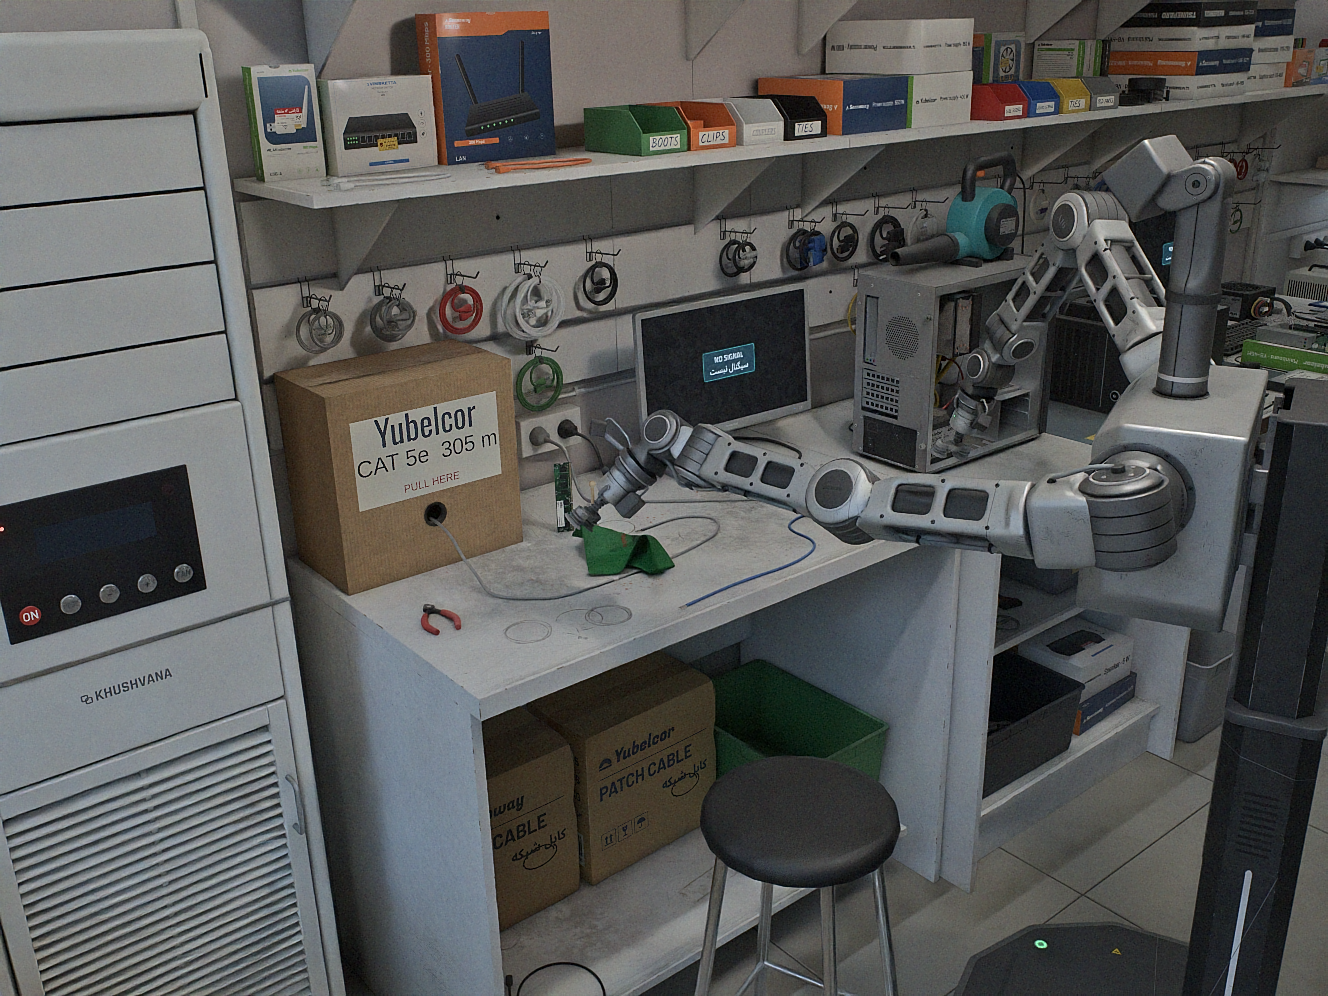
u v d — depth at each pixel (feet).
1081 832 9.361
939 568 8.084
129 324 5.370
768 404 8.523
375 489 6.685
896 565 8.381
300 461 6.842
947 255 8.228
